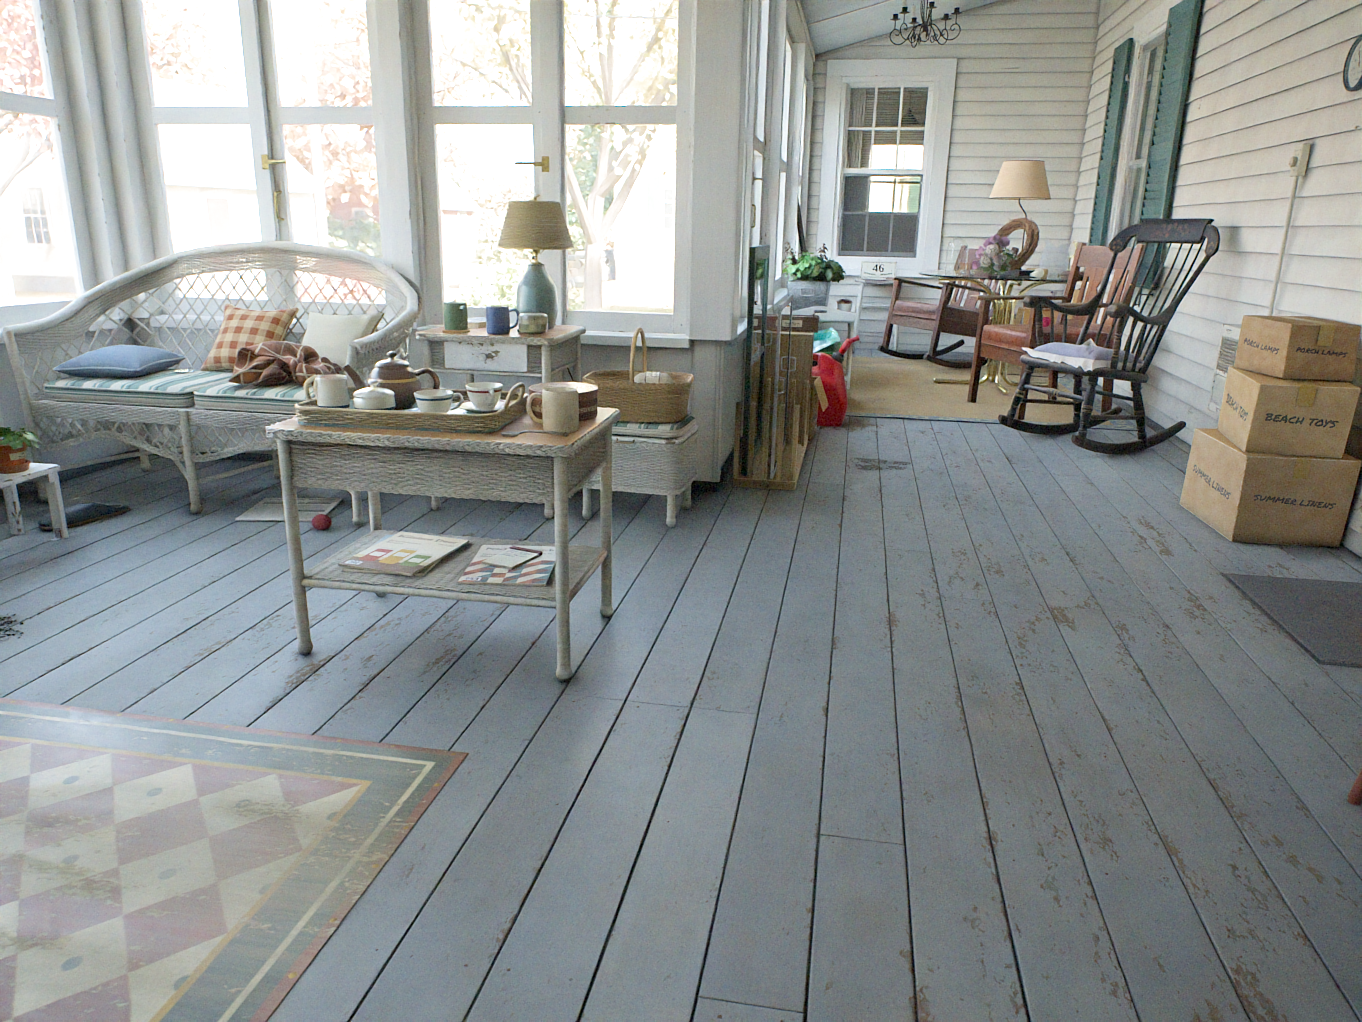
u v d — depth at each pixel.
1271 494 3.251
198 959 1.364
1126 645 2.469
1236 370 3.469
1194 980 1.363
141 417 3.352
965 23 7.654
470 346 3.313
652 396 3.257
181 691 2.138
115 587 2.727
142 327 4.079
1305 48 3.855
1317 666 2.379
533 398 2.150
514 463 2.092
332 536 3.200
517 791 1.785
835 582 2.870
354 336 3.592
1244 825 1.724
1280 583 2.911
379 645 2.389
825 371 5.053
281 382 3.361
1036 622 2.604
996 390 6.366
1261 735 2.036
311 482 2.192
